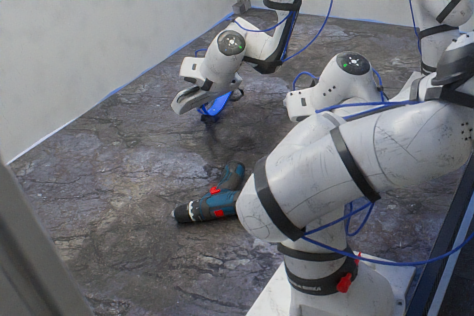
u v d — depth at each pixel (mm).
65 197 1347
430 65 1519
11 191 267
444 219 1242
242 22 1419
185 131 1567
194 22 2074
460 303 1892
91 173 1422
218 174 1399
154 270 1143
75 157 1483
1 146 1452
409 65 1847
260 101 1689
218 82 1398
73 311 313
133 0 1787
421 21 1491
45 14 1507
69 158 1480
